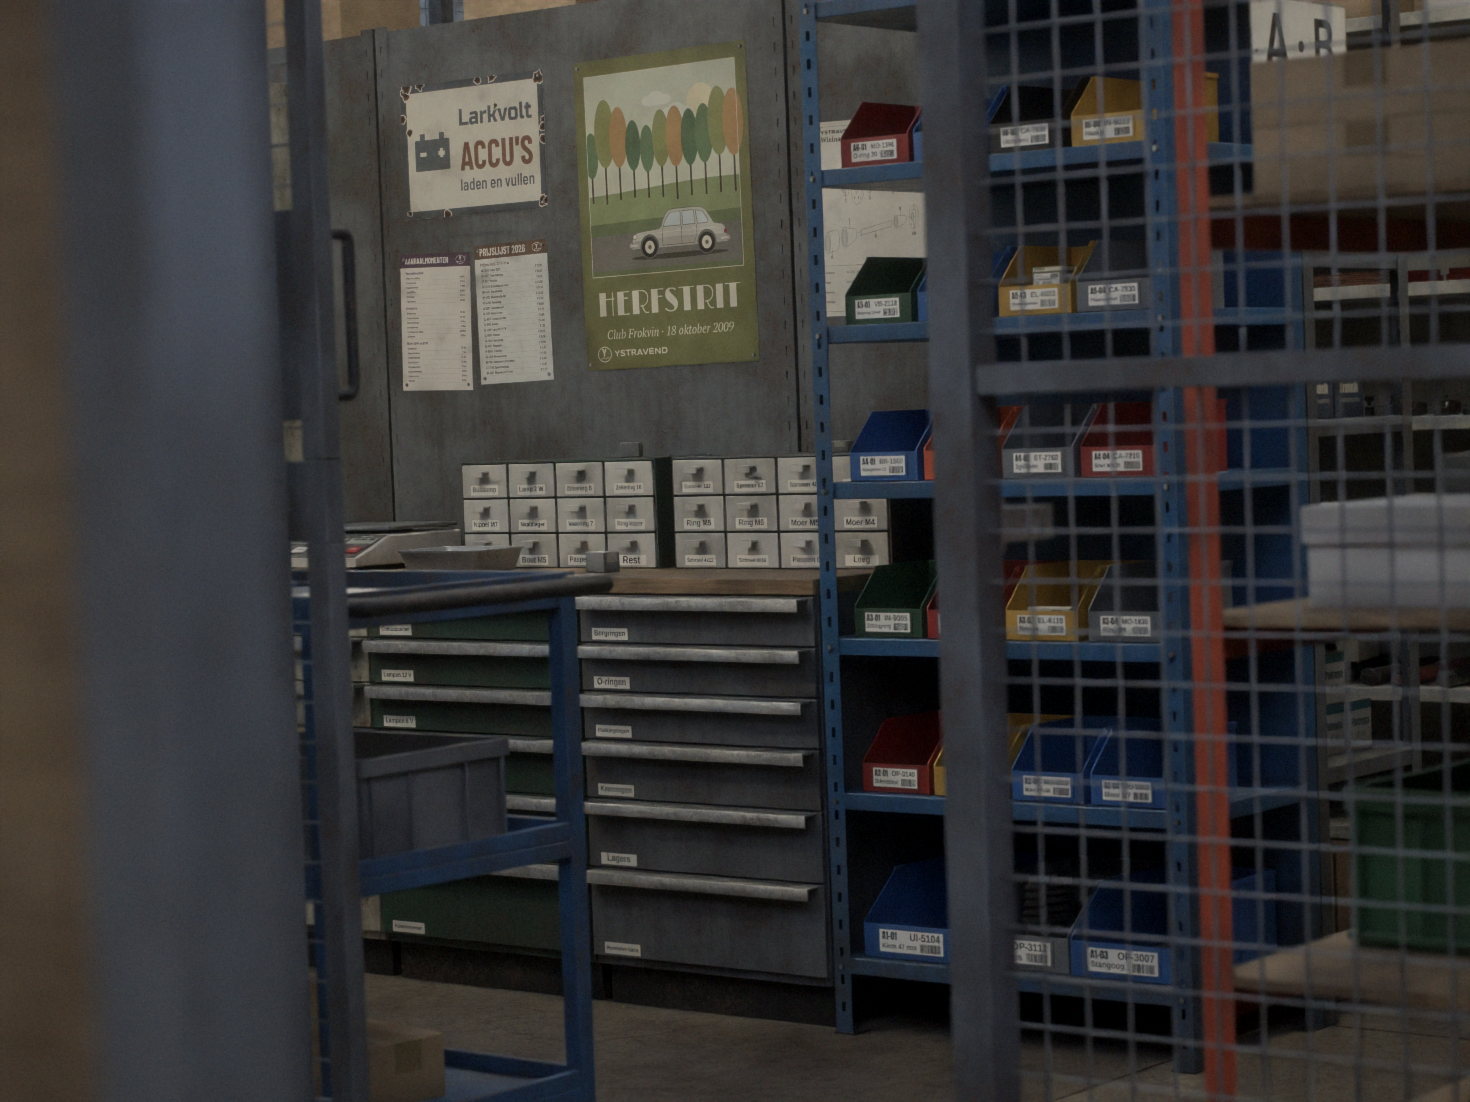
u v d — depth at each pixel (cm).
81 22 87.2
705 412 657.5
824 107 633.9
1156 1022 586.4
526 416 688.6
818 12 577.5
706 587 601.3
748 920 599.8
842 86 630.8
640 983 622.9
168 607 86.4
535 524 663.4
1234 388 578.5
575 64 673.7
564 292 679.7
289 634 394.7
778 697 635.1
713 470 632.9
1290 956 339.1
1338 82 325.0
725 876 651.4
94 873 89.0
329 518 397.2
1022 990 562.4
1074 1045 568.8
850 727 594.1
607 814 615.6
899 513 609.2
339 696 398.5
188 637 86.8
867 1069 555.4
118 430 87.2
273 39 744.4
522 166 684.8
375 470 718.2
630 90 664.7
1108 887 567.5
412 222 706.4
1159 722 569.7
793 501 620.9
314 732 415.8
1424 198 293.7
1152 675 592.9
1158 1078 538.9
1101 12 585.2
